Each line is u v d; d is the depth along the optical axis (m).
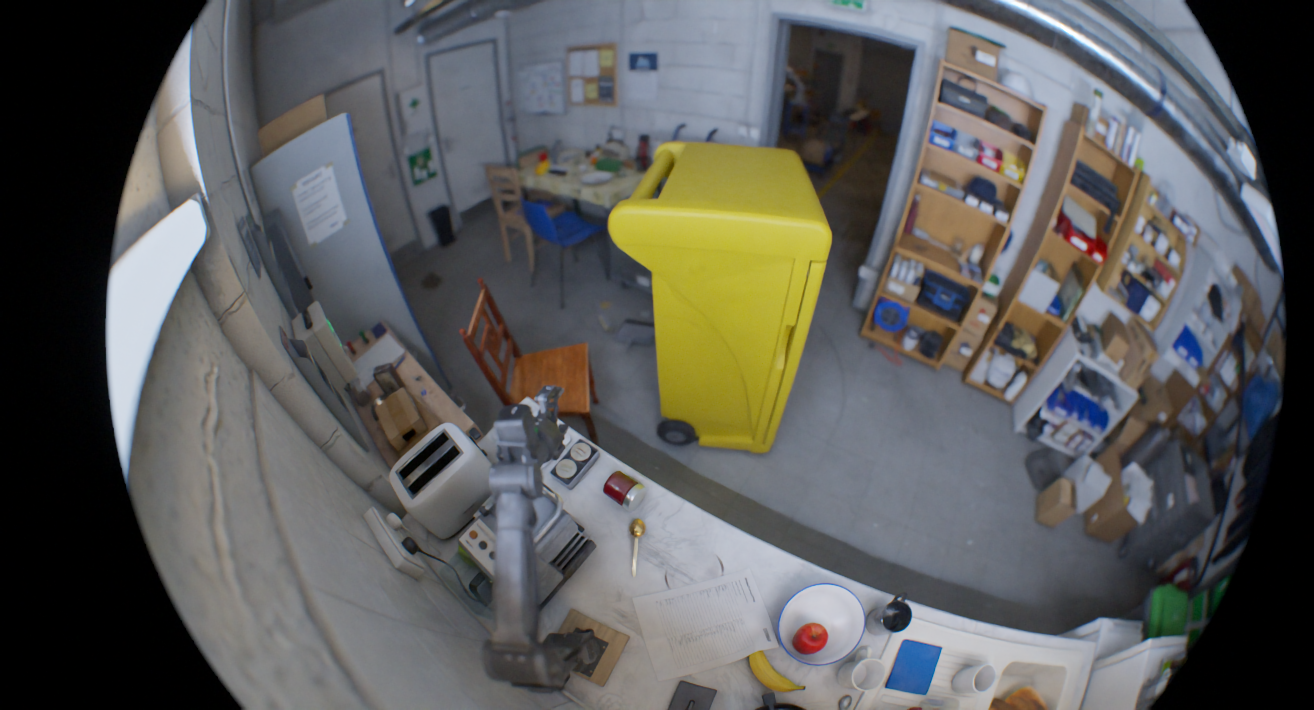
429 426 0.949
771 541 1.612
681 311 1.419
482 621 0.608
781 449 1.996
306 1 0.764
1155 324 1.055
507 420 0.526
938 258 2.050
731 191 1.230
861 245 3.713
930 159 1.948
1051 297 1.647
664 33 2.319
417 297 2.826
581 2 2.388
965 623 0.597
